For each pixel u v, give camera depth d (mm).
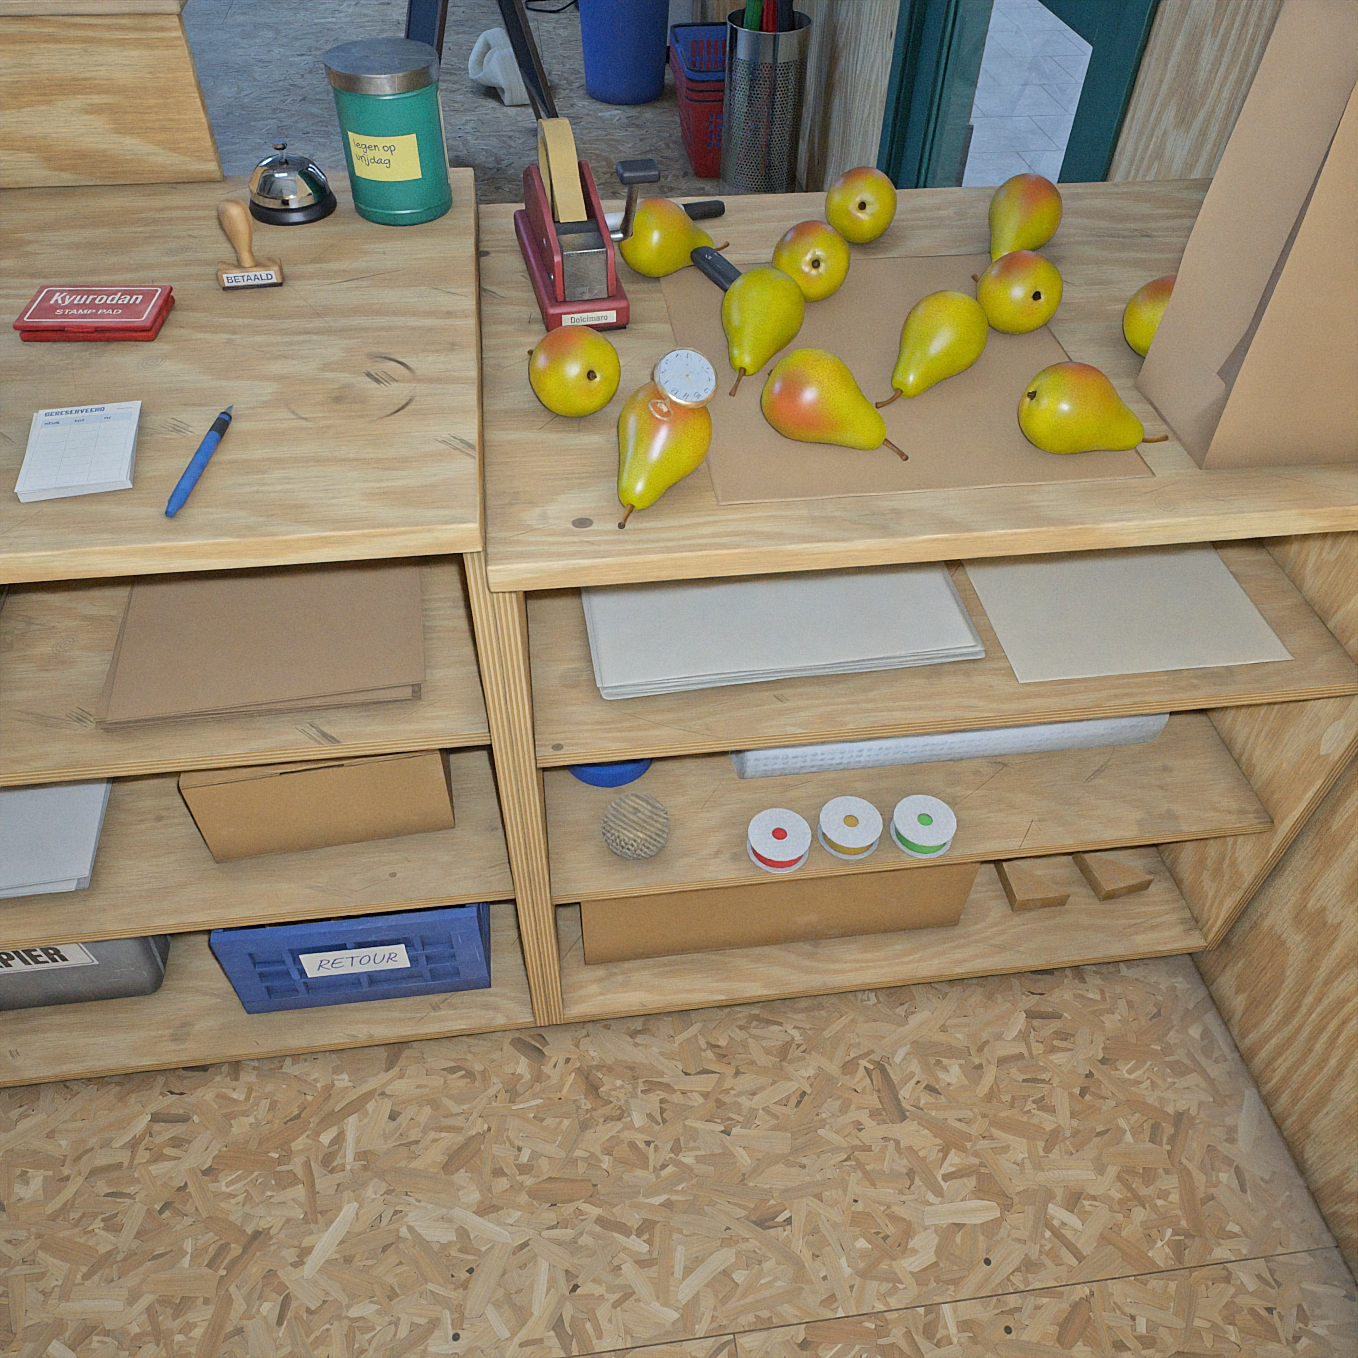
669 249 1071
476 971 1374
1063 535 858
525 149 3528
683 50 3468
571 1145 1371
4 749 989
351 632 1069
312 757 1009
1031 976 1543
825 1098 1418
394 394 888
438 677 1060
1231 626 1190
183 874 1208
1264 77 799
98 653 1074
